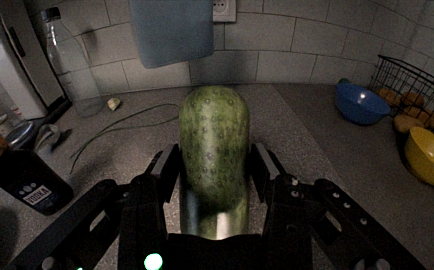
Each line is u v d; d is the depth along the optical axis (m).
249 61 0.421
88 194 0.057
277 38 0.376
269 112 0.344
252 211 0.184
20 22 0.213
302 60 0.418
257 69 0.438
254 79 0.460
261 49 0.397
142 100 0.408
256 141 0.277
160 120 0.334
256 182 0.094
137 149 0.270
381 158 0.224
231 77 0.453
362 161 0.225
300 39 0.375
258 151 0.095
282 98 0.392
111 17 0.309
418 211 0.136
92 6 0.281
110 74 0.413
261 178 0.084
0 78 0.231
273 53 0.405
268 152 0.101
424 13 0.240
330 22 0.334
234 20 0.336
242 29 0.360
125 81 0.434
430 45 0.258
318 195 0.059
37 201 0.143
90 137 0.300
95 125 0.332
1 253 0.106
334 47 0.384
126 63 0.398
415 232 0.117
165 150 0.098
